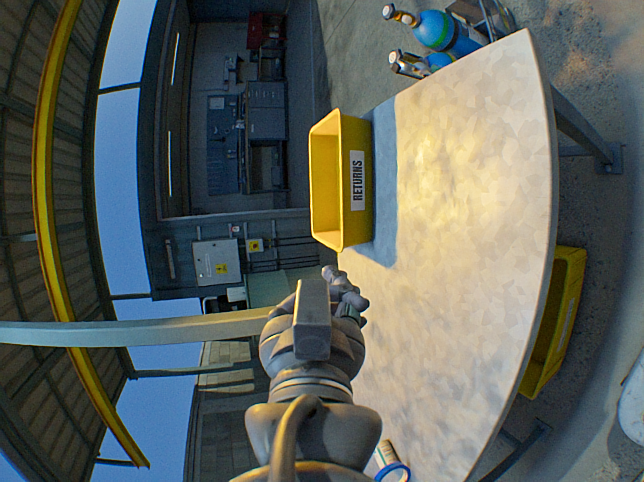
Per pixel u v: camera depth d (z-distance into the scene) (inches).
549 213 7.56
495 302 10.47
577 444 17.36
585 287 21.85
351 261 27.20
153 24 86.20
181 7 124.27
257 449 2.23
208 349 170.25
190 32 163.04
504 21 22.45
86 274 96.81
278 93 178.62
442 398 13.93
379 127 19.08
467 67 9.93
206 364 151.41
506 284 9.85
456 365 12.95
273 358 4.21
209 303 209.50
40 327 27.29
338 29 83.43
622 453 9.74
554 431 22.09
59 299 45.42
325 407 2.82
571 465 16.68
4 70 26.09
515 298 9.34
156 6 83.42
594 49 13.89
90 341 31.13
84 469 43.15
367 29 64.07
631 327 14.61
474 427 10.91
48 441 34.95
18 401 28.55
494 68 8.48
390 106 17.17
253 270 129.21
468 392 11.80
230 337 40.32
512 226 9.39
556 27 17.48
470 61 9.63
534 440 22.81
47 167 39.70
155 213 107.44
